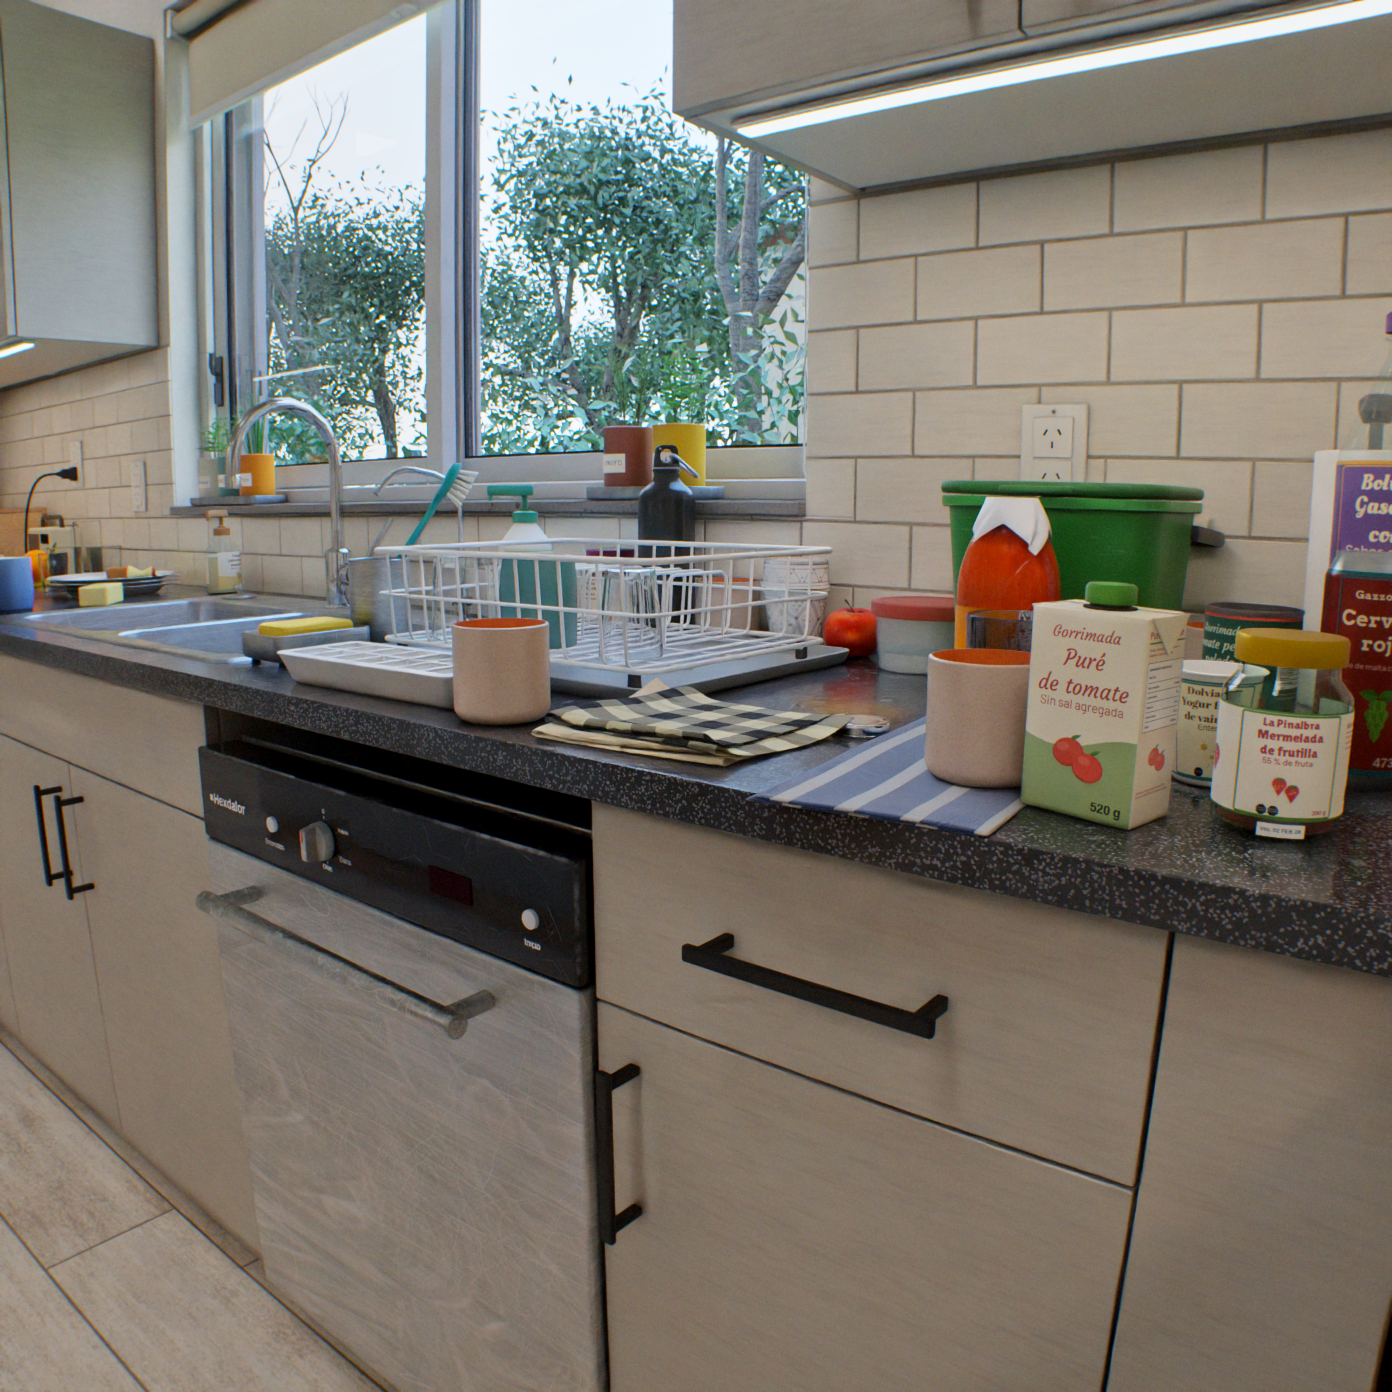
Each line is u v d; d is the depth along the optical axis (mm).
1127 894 542
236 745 1167
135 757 1306
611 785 757
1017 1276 636
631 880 790
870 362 1261
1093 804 612
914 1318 689
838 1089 705
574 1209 871
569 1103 852
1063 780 626
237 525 2198
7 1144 1710
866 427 1277
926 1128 663
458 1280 1003
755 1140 753
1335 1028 504
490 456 1903
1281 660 560
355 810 976
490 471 1895
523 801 948
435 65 1781
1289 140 946
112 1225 1524
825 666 1179
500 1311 967
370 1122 1053
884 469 1271
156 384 2356
